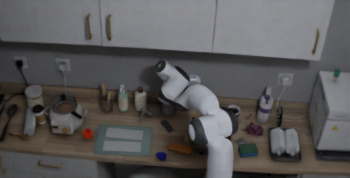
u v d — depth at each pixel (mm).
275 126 2574
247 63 2502
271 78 2555
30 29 2066
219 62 2512
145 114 2623
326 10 1888
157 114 2626
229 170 1913
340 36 2339
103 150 2403
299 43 2008
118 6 1958
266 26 1967
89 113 2616
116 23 2015
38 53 2562
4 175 2567
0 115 2562
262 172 2558
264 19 1945
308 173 2341
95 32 2053
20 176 2557
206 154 2407
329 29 2318
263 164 2361
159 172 2780
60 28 2052
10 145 2408
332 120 2247
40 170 2502
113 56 2539
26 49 2549
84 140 2458
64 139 2458
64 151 2393
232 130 1931
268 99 2462
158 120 2589
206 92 1963
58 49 2534
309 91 2594
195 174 3100
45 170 2497
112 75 2626
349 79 2391
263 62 2489
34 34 2082
